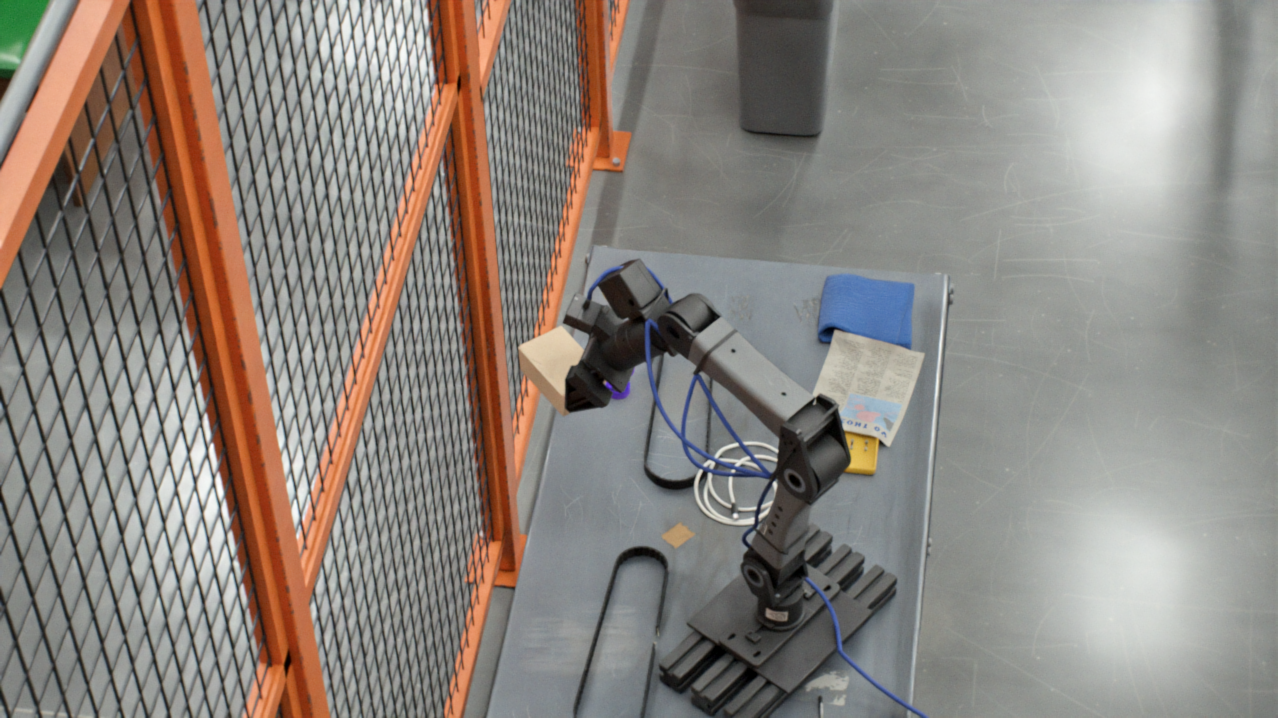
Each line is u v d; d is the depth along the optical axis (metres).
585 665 3.643
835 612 3.665
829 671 3.650
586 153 5.578
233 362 2.882
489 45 4.285
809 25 5.552
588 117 5.620
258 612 3.150
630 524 3.849
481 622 4.693
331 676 3.572
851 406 4.003
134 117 2.513
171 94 2.579
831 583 3.689
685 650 3.632
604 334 3.490
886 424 3.966
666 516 3.858
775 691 3.578
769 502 3.860
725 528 3.839
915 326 4.123
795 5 5.509
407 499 3.997
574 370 3.487
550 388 3.593
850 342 4.088
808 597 3.663
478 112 4.144
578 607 3.741
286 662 3.254
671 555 3.805
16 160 2.227
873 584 3.715
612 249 4.264
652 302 3.433
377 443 3.738
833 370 4.058
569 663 3.671
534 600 3.752
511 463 4.770
